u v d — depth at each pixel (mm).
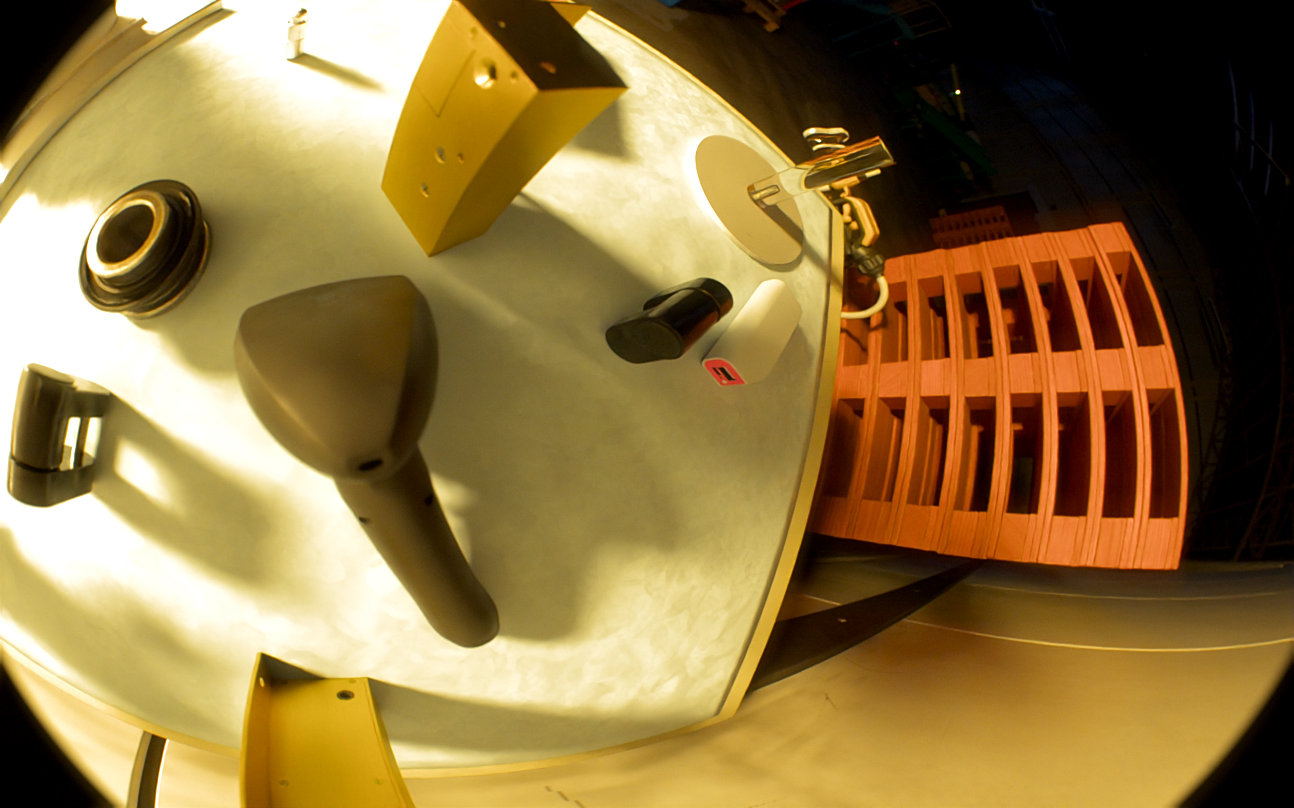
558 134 87
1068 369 711
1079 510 667
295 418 58
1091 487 577
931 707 278
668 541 217
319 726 68
